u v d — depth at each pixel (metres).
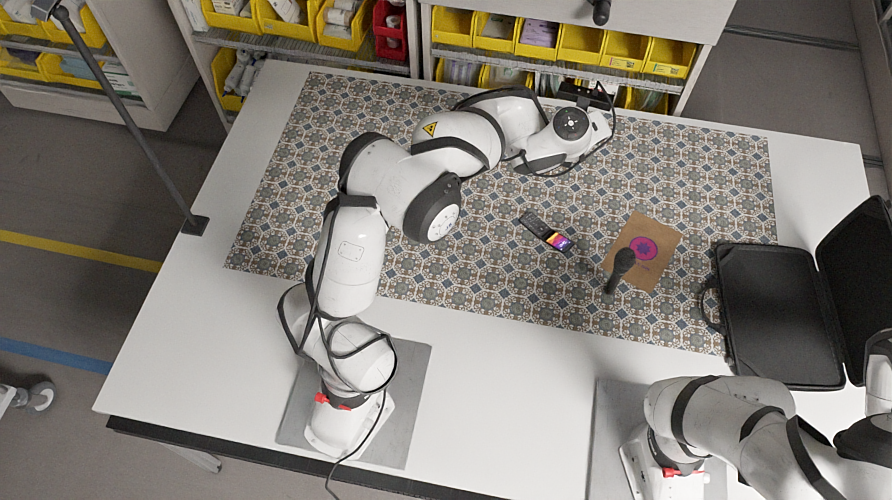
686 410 0.979
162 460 2.085
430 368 1.446
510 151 1.225
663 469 1.187
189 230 1.633
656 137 1.817
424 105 1.883
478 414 1.389
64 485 2.040
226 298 1.541
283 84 1.932
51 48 2.494
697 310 1.523
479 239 1.631
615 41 2.074
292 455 1.344
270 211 1.678
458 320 1.510
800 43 3.181
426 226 0.893
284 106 1.883
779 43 3.183
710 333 1.491
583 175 1.743
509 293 1.548
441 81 2.304
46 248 2.526
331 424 1.283
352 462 1.334
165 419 1.382
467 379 1.432
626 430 1.355
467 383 1.427
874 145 2.821
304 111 1.871
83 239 2.550
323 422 1.289
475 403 1.402
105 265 2.485
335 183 1.728
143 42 2.544
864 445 0.711
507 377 1.434
